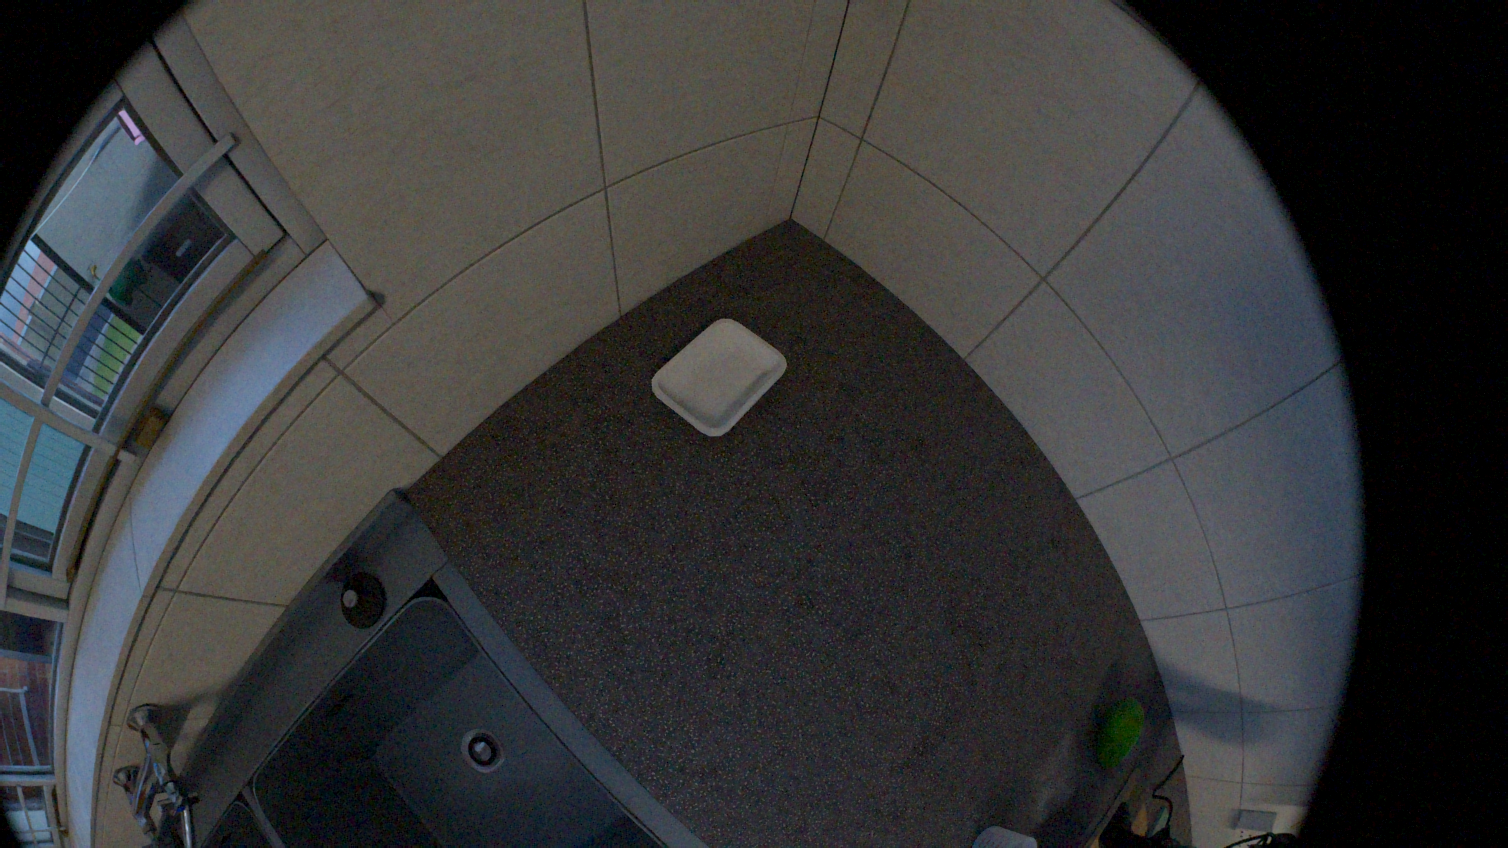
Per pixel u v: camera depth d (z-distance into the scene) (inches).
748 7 5.91
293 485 10.62
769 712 13.79
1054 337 11.80
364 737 21.72
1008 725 13.25
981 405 16.39
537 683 14.81
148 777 6.87
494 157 7.51
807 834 12.71
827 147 13.66
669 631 14.44
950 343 17.17
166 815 10.52
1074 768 12.42
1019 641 14.02
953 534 15.07
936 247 13.84
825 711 13.75
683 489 15.50
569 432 16.03
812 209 17.53
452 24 3.54
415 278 9.03
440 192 7.40
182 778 9.52
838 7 6.31
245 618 11.99
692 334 16.98
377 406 11.51
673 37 6.42
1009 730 13.19
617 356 16.75
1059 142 5.52
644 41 6.25
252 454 8.50
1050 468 15.74
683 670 14.15
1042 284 10.69
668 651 14.29
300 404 8.95
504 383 15.57
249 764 13.47
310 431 9.89
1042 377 13.63
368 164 5.45
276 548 11.58
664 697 13.96
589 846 22.47
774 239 18.41
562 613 14.59
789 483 15.53
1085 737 12.73
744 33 6.97
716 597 14.67
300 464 10.36
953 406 16.34
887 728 13.52
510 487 15.58
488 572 14.90
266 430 8.46
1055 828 11.73
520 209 9.52
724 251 18.29
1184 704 11.10
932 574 14.73
